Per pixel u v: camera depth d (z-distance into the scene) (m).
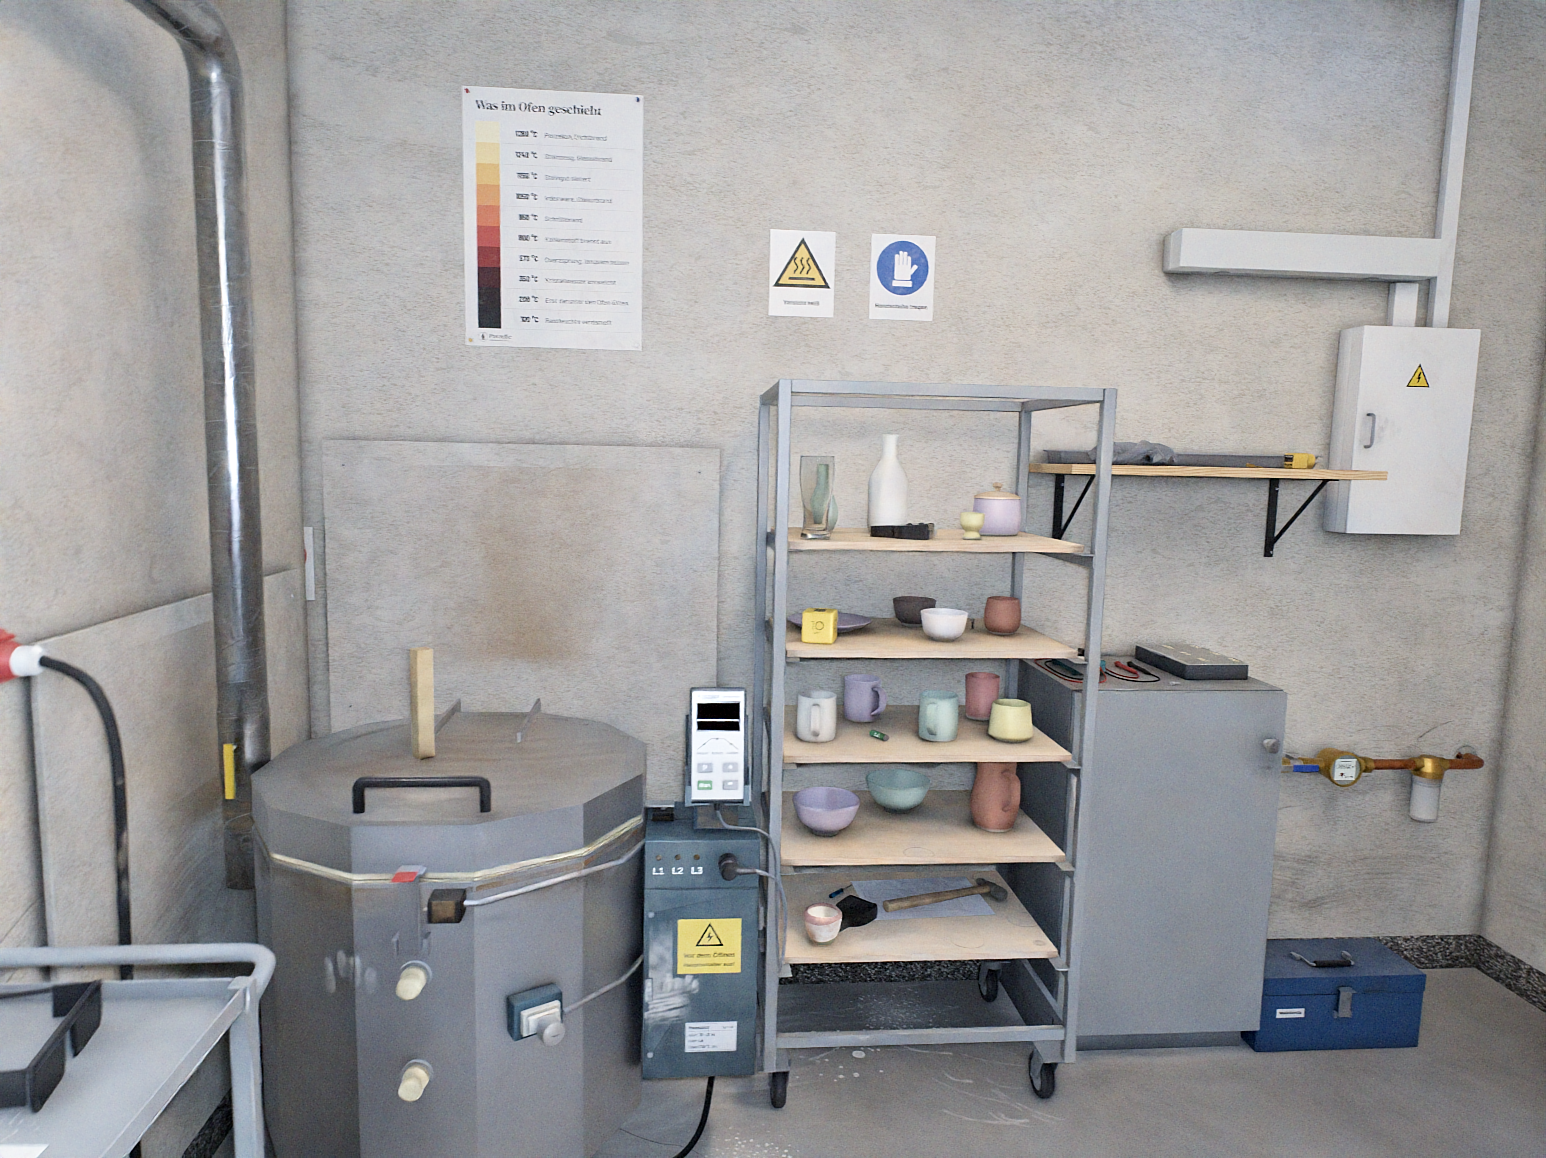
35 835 1.405
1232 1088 2.237
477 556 2.411
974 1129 2.080
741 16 2.335
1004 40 2.393
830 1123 2.089
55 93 1.431
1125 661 2.491
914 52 2.378
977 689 2.311
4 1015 0.997
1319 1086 2.251
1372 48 2.471
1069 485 2.540
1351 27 2.460
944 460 2.504
